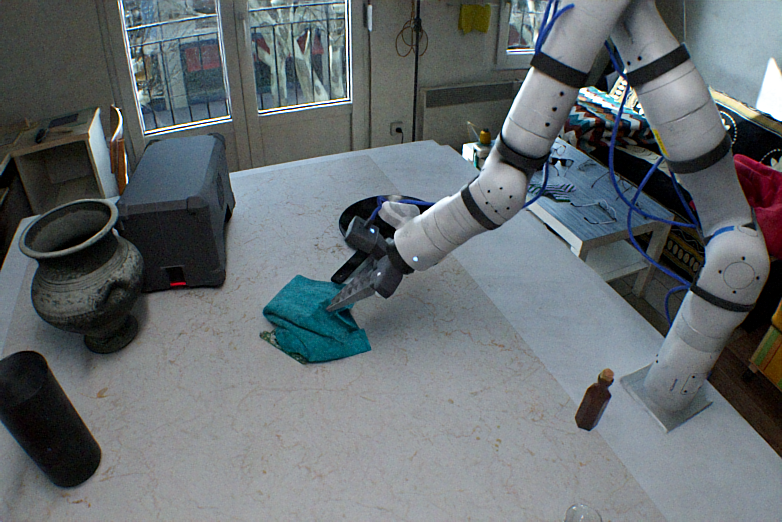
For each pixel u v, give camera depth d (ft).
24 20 6.061
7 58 6.237
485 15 8.834
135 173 3.151
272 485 2.125
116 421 2.346
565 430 2.371
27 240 2.312
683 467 2.141
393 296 3.214
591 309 3.124
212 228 3.024
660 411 2.394
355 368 2.720
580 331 2.962
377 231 2.468
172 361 2.714
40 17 6.153
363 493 2.109
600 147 8.571
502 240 3.755
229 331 2.929
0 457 2.062
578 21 1.665
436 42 9.073
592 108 8.993
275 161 9.326
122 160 4.781
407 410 2.493
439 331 2.959
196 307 3.093
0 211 7.454
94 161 6.430
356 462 2.241
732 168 1.846
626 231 6.019
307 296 3.011
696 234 6.862
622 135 8.548
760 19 7.929
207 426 2.371
